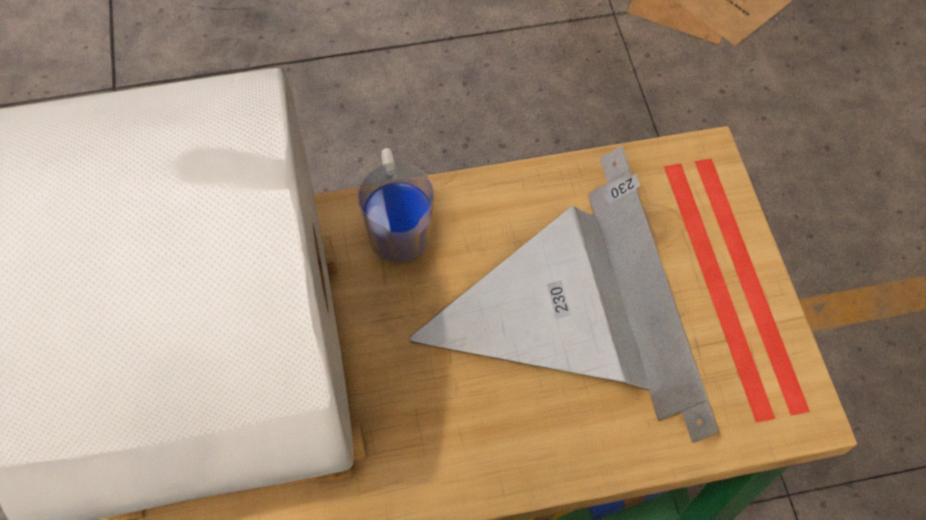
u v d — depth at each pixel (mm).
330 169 2300
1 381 789
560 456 1157
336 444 871
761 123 2385
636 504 1711
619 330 1202
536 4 2556
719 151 1370
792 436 1174
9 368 788
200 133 849
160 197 814
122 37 2480
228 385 821
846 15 2556
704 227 1310
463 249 1288
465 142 2344
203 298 801
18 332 786
